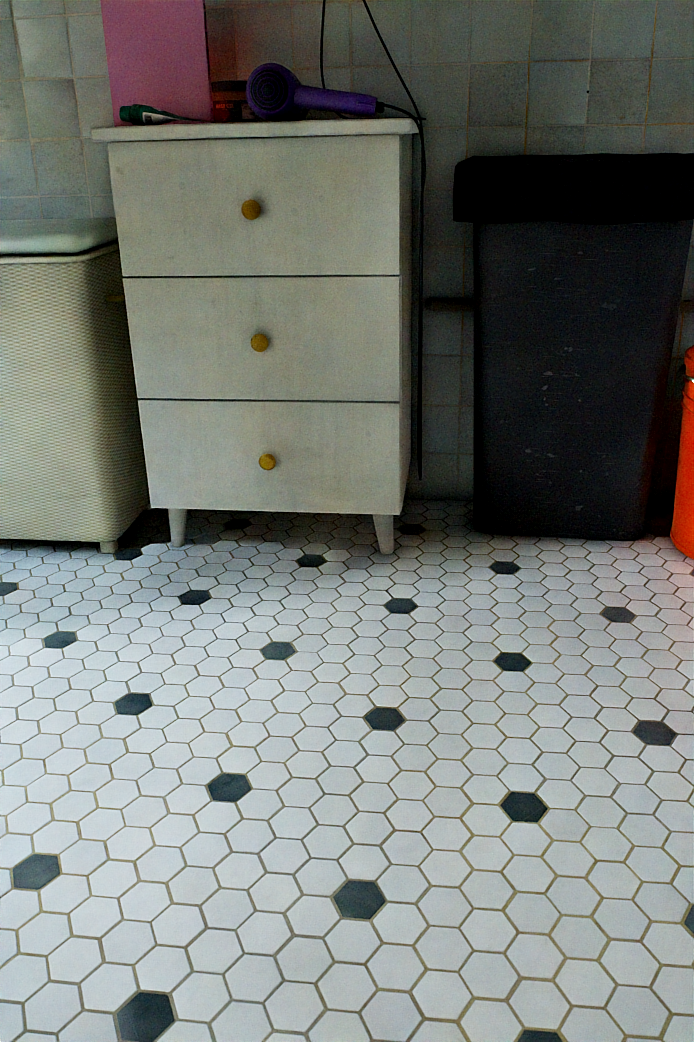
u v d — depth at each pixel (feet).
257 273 4.833
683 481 5.372
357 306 4.841
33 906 3.063
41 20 5.393
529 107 5.267
